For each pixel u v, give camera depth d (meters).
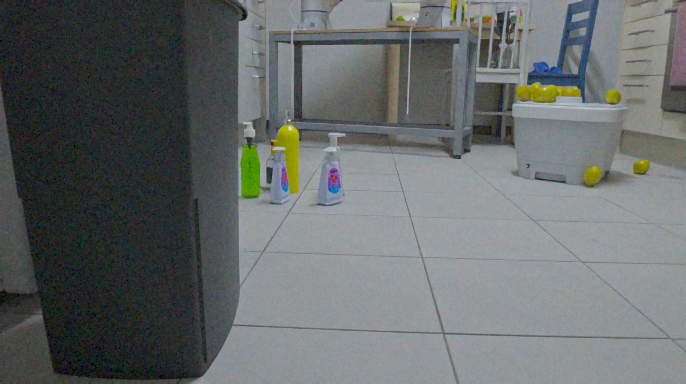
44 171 0.529
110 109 0.513
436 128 2.809
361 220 1.332
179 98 0.518
